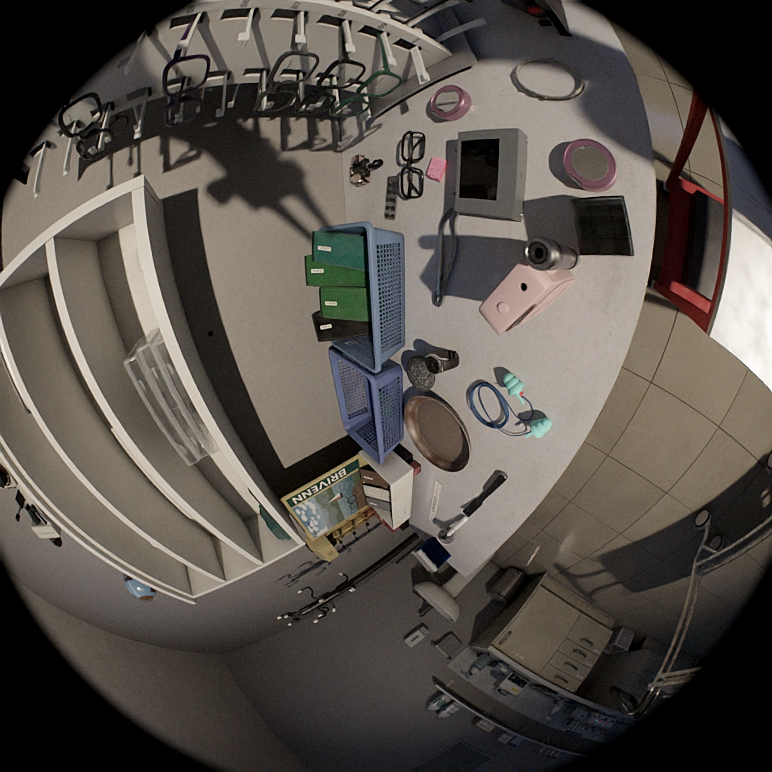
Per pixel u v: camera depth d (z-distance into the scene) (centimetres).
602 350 23.3
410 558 223.5
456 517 67.7
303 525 70.9
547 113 12.8
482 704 70.0
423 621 162.0
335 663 122.5
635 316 18.1
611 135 9.0
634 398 71.8
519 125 16.6
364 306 54.4
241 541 53.1
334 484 72.0
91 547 16.5
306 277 52.7
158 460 31.8
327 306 56.3
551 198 20.1
